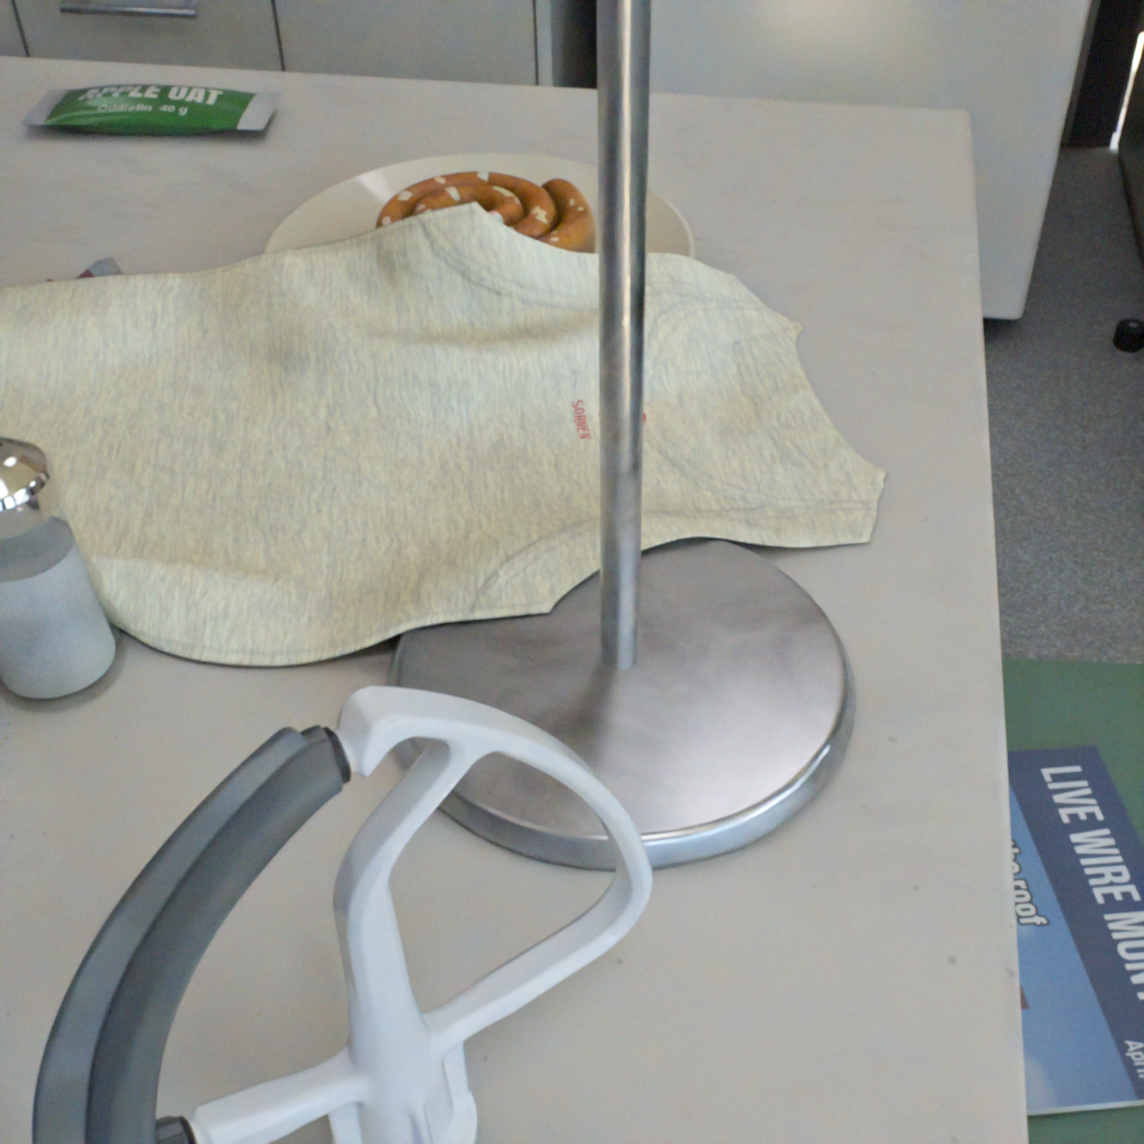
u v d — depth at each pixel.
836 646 0.456
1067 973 0.700
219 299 0.617
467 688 0.444
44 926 0.397
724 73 1.756
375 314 0.607
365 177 0.691
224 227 0.693
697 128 0.766
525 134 0.764
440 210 0.595
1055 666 0.862
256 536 0.516
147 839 0.419
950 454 0.550
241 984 0.382
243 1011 0.376
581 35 2.022
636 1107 0.355
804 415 0.568
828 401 0.577
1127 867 0.746
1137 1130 0.645
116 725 0.453
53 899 0.404
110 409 0.577
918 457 0.549
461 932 0.393
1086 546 1.632
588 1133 0.350
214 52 1.907
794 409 0.571
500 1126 0.352
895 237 0.675
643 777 0.417
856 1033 0.369
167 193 0.721
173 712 0.456
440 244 0.593
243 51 1.899
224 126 0.756
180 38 1.903
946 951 0.386
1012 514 1.676
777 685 0.443
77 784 0.435
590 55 2.112
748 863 0.409
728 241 0.675
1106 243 2.142
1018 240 1.832
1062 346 1.938
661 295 0.599
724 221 0.689
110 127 0.763
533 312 0.601
